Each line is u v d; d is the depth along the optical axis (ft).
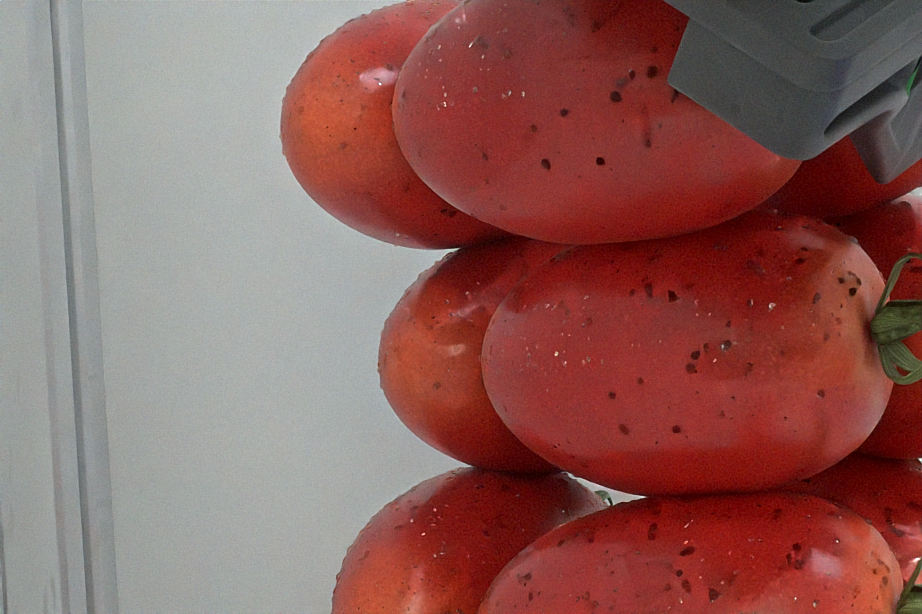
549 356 1.431
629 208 1.376
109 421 2.066
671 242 1.418
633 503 1.456
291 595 2.051
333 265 2.034
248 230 2.042
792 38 1.045
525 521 1.595
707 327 1.378
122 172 2.055
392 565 1.549
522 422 1.462
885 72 1.086
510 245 1.630
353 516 2.041
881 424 1.515
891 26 1.063
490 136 1.383
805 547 1.392
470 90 1.389
